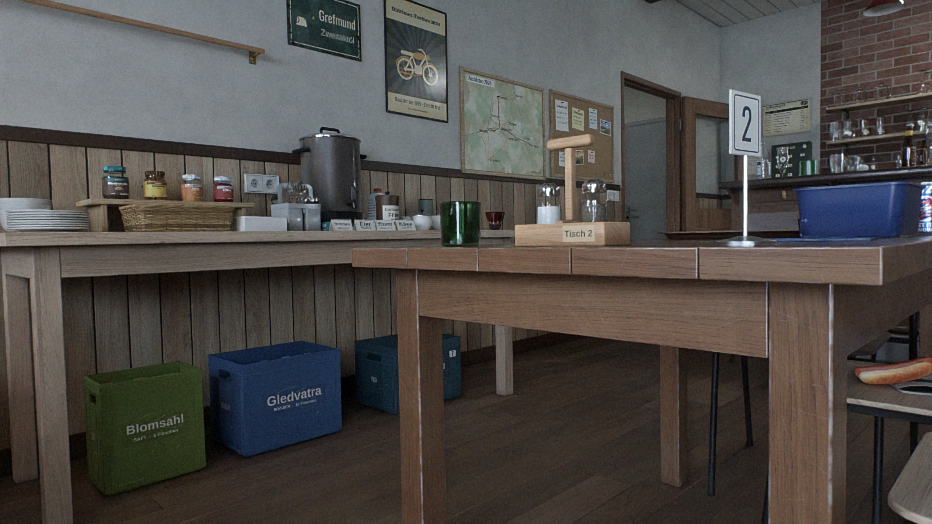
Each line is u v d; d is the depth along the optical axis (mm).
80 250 1571
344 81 2867
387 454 2080
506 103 3700
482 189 3575
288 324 2677
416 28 3176
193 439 1941
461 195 3449
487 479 1847
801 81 5570
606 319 753
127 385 1799
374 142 3000
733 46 5994
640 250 649
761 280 561
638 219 6825
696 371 3241
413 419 1040
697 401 2660
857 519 1545
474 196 3526
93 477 1850
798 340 594
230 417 2130
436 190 3309
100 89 2134
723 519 1559
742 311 633
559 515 1599
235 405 2094
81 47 2090
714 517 1571
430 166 3267
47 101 2022
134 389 1813
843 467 610
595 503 1667
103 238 1564
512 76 3756
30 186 1992
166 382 1878
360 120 2937
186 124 2347
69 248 1553
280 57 2628
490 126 3599
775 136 5752
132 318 2221
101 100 2137
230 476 1911
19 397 1888
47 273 1519
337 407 2319
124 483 1797
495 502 1685
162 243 1670
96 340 2138
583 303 777
